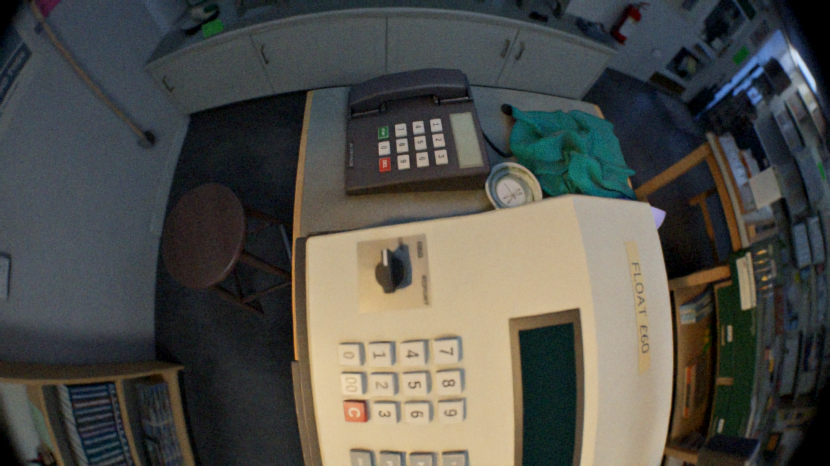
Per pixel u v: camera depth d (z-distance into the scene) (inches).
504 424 6.81
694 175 66.88
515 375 7.06
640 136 67.70
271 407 42.00
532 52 50.07
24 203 11.14
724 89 64.53
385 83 14.68
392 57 52.60
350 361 8.10
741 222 22.97
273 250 50.67
